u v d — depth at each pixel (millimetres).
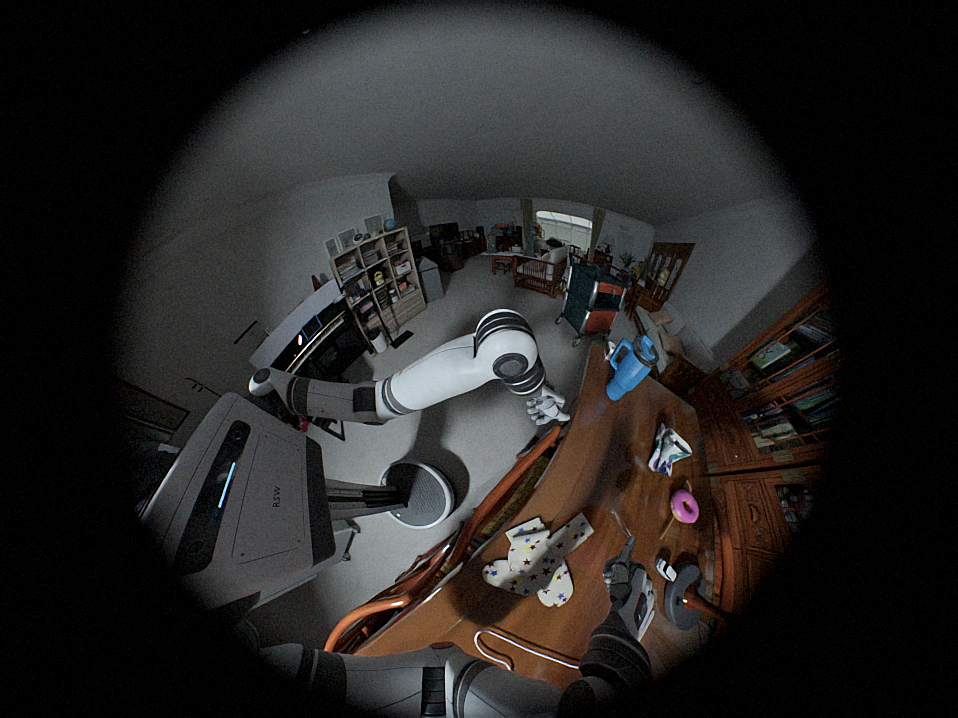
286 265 537
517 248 2871
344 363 1620
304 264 743
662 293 1145
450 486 734
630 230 1524
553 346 1670
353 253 1245
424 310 2452
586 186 945
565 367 1462
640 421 276
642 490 129
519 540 150
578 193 1367
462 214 3888
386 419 260
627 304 2082
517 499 459
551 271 2129
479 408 1289
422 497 619
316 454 172
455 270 3792
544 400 235
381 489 495
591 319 1345
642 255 1723
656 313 1187
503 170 1116
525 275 2465
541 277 2346
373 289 1631
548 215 4787
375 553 321
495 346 147
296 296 834
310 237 617
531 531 168
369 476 852
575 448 303
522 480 551
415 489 653
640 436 243
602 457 258
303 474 103
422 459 1013
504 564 110
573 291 1417
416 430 1185
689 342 523
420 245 3257
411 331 2098
